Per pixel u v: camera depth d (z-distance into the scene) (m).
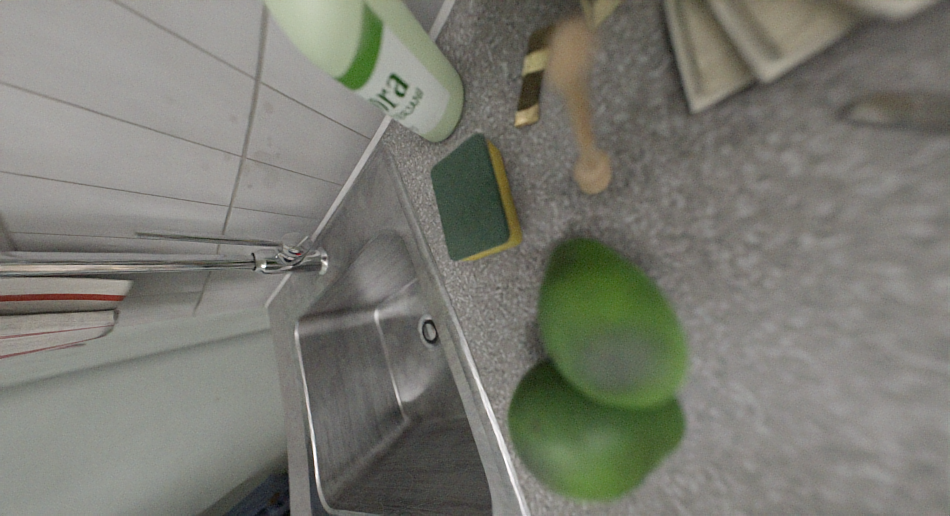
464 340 0.221
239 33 0.187
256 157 0.263
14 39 0.177
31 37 0.177
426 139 0.230
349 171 0.320
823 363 0.107
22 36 0.176
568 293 0.096
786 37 0.102
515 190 0.183
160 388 0.640
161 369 0.651
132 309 0.438
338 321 0.558
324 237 0.393
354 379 0.535
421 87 0.171
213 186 0.278
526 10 0.172
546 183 0.168
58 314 0.289
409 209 0.257
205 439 0.648
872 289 0.101
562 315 0.094
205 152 0.246
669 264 0.130
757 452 0.119
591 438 0.097
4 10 0.169
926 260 0.097
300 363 0.486
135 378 0.627
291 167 0.286
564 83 0.060
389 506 0.327
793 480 0.115
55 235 0.286
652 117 0.132
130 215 0.284
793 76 0.109
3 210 0.255
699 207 0.123
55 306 0.294
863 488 0.107
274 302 0.576
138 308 0.441
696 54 0.119
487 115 0.195
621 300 0.085
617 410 0.103
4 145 0.216
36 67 0.186
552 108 0.163
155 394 0.633
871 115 0.099
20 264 0.234
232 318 0.626
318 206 0.358
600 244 0.127
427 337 0.507
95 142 0.223
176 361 0.668
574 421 0.101
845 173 0.103
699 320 0.125
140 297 0.415
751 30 0.108
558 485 0.101
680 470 0.134
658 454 0.103
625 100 0.139
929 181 0.096
